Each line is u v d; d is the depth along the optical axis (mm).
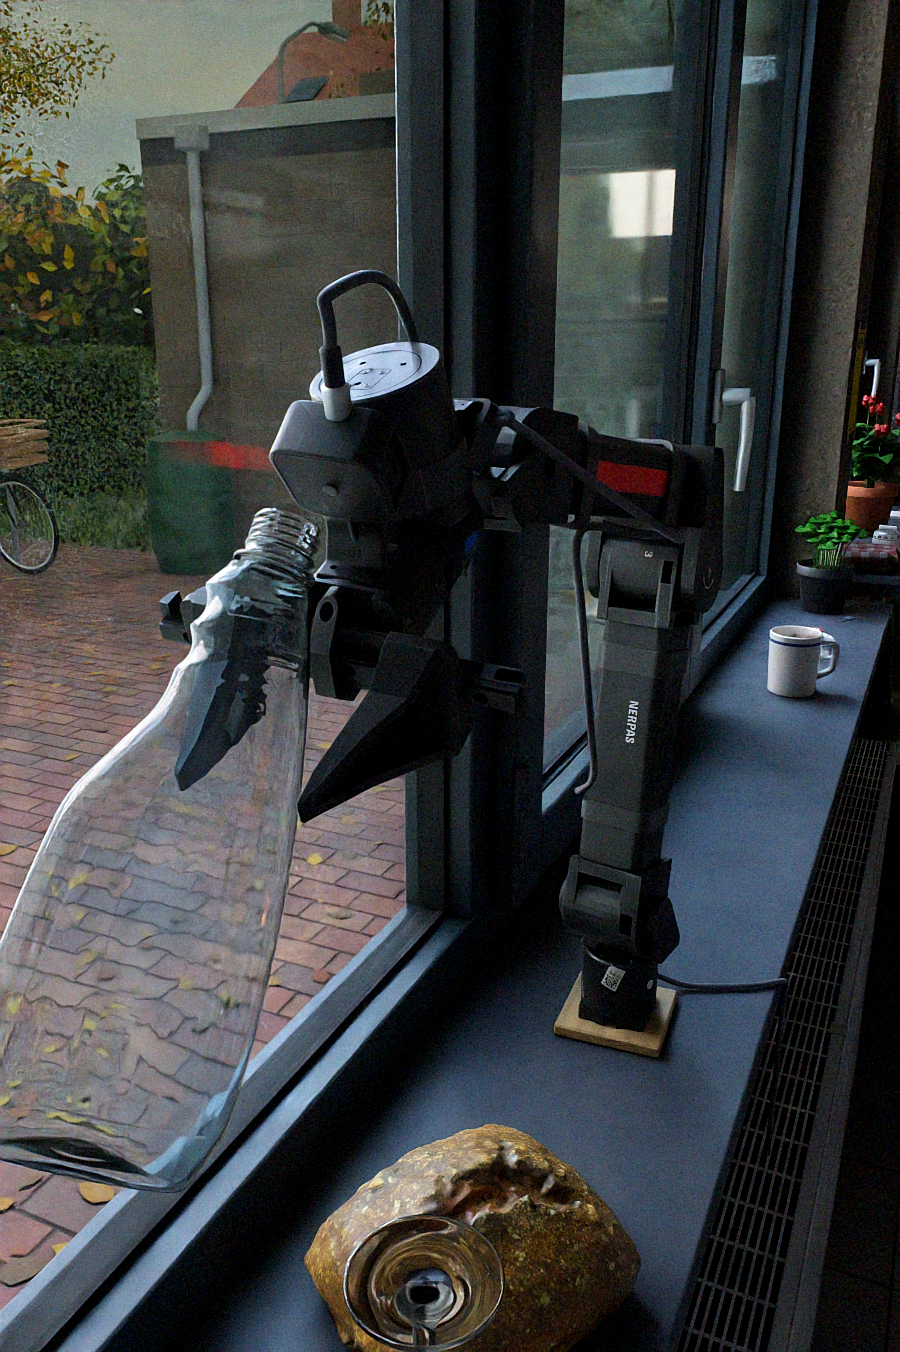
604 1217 616
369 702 426
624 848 804
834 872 1581
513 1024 881
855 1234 2022
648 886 808
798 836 1214
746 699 1672
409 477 450
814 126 2074
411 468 450
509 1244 571
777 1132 1084
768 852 1176
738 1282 894
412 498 492
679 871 1134
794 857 1165
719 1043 858
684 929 1023
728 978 945
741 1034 869
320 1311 622
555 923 1033
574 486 612
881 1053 2533
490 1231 570
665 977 924
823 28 2025
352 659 462
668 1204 699
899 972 2856
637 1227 681
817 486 2248
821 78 2048
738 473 1469
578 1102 792
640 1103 791
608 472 648
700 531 745
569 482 598
